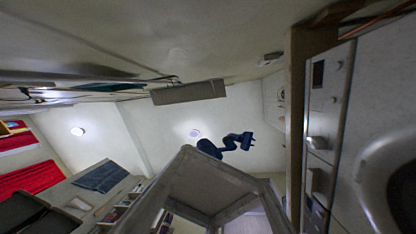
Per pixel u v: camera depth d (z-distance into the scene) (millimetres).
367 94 196
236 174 383
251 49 450
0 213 670
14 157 2030
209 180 434
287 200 558
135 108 1909
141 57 391
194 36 306
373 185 175
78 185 1615
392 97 168
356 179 198
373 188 176
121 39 278
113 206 1700
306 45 330
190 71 659
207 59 497
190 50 387
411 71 148
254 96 1607
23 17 186
